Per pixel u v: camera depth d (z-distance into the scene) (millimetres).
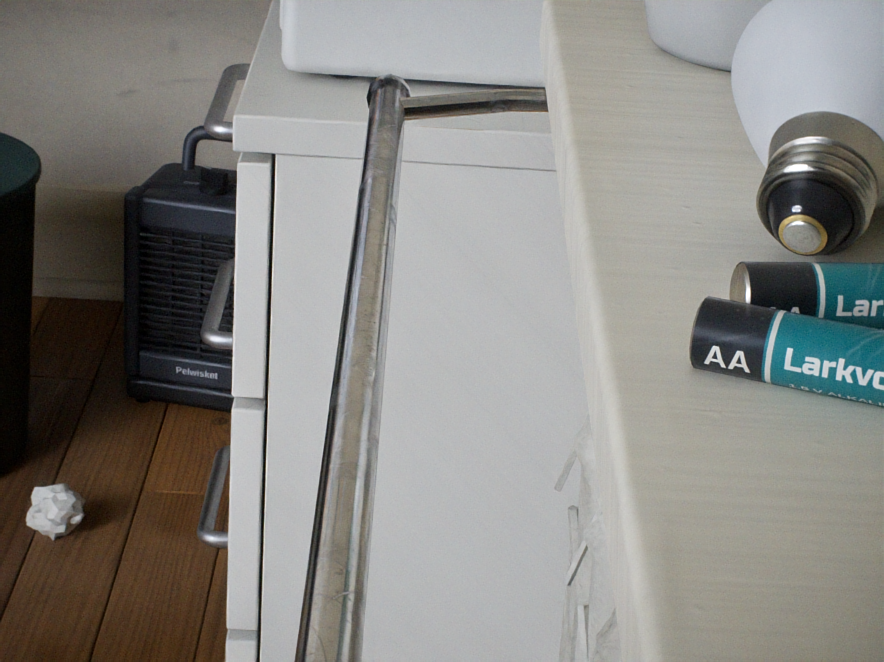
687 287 466
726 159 553
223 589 1808
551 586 1062
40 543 1862
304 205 984
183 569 1835
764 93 498
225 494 1970
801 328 412
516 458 1034
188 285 2100
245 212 988
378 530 1050
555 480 1039
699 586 342
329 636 374
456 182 979
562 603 1066
